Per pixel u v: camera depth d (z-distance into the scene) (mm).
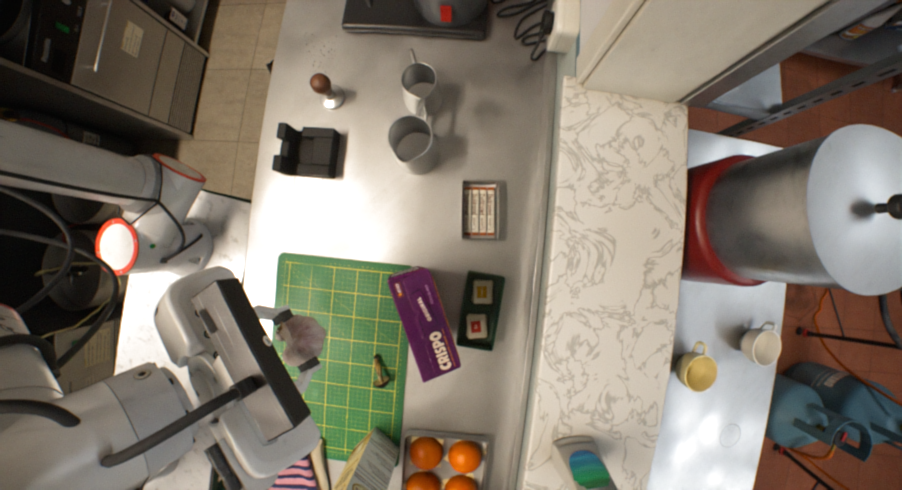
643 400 489
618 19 343
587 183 495
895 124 1647
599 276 492
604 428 488
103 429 175
